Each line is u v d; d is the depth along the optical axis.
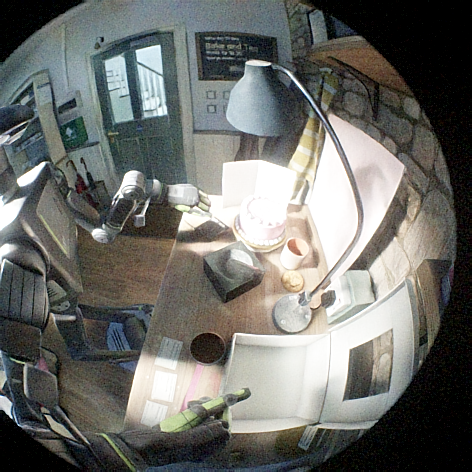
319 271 0.531
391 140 0.236
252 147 1.487
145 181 0.485
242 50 0.846
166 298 0.530
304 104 0.897
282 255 0.565
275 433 0.209
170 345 0.431
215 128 1.490
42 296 0.179
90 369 1.006
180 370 0.382
